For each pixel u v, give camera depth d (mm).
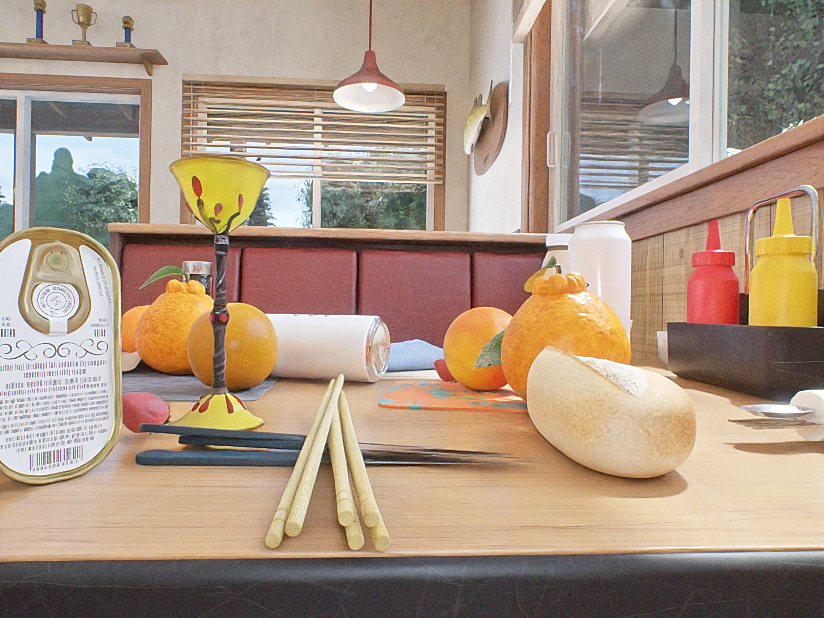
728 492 218
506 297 1329
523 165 1983
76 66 3206
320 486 217
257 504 196
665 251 1012
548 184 1953
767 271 480
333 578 154
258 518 183
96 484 215
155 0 3236
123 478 223
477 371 455
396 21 3329
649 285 1070
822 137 634
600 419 226
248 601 152
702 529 180
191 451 253
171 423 319
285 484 219
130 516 183
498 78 2503
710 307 586
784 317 470
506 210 2300
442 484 222
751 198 762
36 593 148
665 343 764
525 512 192
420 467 246
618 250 557
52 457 219
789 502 207
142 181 3215
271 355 456
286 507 177
